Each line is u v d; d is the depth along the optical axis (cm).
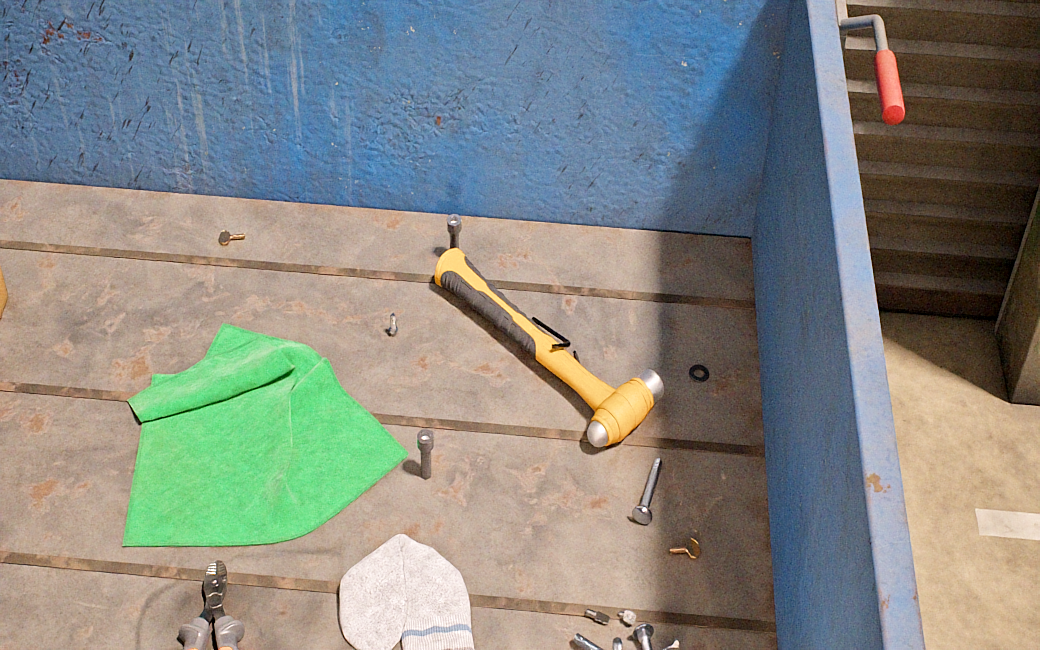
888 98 136.8
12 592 140.9
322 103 169.4
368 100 168.6
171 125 173.3
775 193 157.0
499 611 140.6
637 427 156.0
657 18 158.5
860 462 105.8
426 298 168.1
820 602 117.9
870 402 109.1
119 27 165.2
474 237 174.9
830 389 119.0
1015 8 235.0
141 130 174.1
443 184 175.3
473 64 164.2
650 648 136.3
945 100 246.0
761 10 156.7
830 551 115.0
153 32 165.2
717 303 168.3
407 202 177.5
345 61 165.5
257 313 166.0
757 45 159.5
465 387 159.3
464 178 174.5
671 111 165.9
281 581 142.1
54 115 173.9
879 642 96.6
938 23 238.7
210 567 142.4
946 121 250.5
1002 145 250.7
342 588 139.4
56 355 161.1
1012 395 260.8
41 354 161.2
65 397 157.2
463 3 159.4
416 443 154.0
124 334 163.4
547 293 169.0
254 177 177.2
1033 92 245.3
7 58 169.3
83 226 174.8
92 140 175.7
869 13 238.6
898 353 269.6
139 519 146.5
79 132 175.1
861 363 111.7
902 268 271.6
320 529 146.5
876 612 97.9
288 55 165.6
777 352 148.9
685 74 162.6
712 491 150.6
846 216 122.6
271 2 161.4
